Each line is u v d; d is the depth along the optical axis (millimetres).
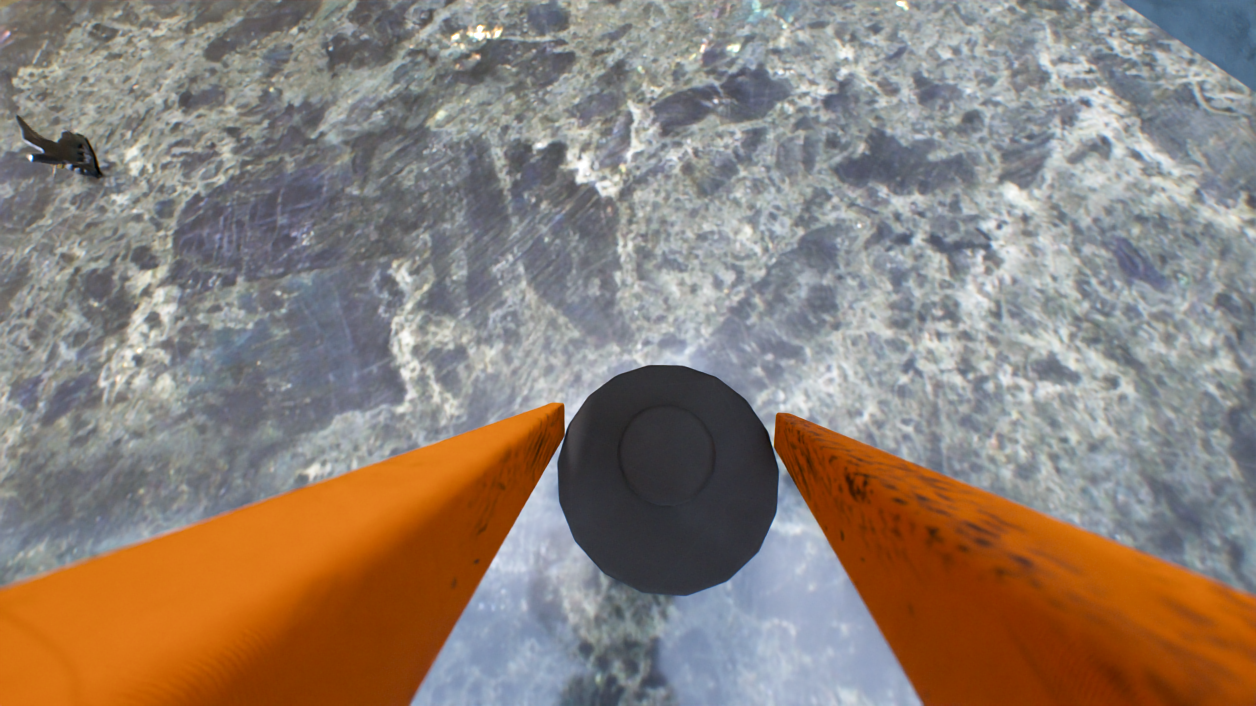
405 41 309
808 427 90
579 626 190
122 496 223
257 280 257
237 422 231
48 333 257
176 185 284
